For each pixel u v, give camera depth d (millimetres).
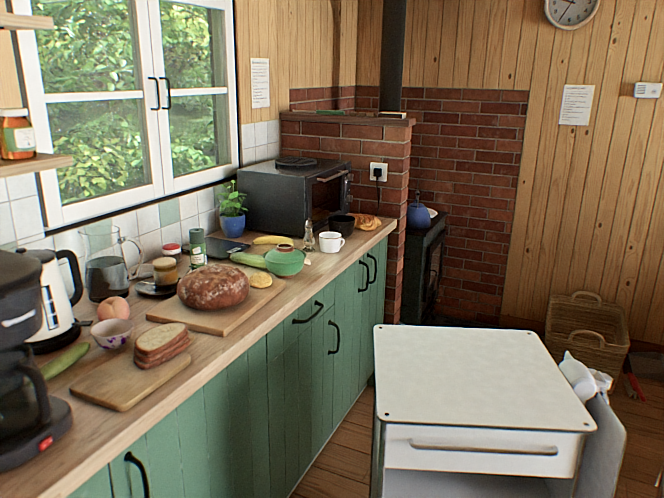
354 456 2243
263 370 1547
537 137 2989
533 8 2815
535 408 1137
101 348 1280
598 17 2706
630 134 2796
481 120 3089
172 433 1194
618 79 2747
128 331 1260
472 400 1161
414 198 3399
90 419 1022
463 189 3250
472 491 1267
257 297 1530
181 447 1233
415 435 1124
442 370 1276
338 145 2461
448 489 1272
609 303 3054
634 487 2099
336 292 1988
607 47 2727
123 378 1130
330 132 2459
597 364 2663
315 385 1934
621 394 2708
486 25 2934
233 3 2123
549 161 2999
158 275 1597
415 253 2858
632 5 2632
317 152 2519
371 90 3314
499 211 3196
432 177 3311
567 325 3170
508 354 1353
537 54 2870
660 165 2778
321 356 1945
